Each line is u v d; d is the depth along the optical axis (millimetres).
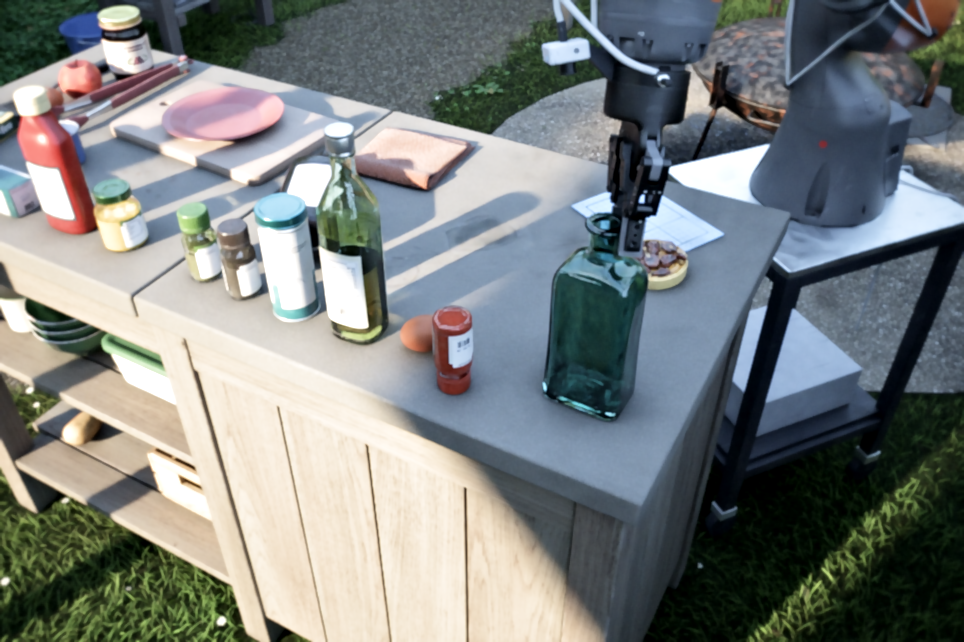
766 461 1768
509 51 3943
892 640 1677
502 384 995
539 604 1127
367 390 988
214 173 1370
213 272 1138
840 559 1828
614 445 922
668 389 988
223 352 1088
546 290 1132
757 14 4309
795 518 1911
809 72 1436
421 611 1299
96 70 1566
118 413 1464
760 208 1287
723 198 1309
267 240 1009
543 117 3419
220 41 4006
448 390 976
